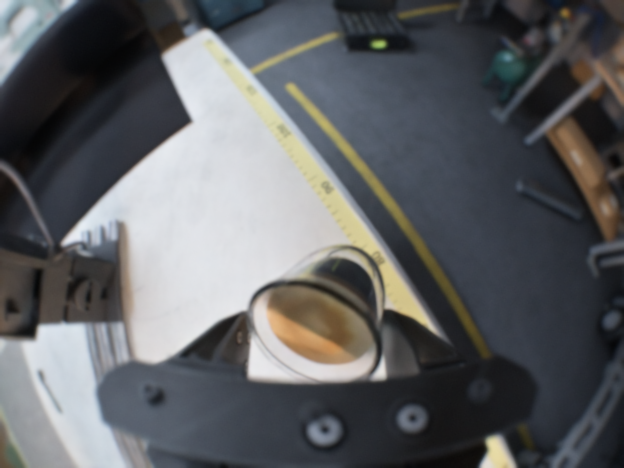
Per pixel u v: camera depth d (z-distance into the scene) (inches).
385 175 47.81
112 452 8.79
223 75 13.45
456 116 49.92
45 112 12.59
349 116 51.19
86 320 8.29
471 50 55.09
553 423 31.81
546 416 32.86
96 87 16.47
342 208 11.08
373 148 49.19
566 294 39.11
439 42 55.99
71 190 12.80
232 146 12.16
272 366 9.86
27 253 4.78
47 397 9.61
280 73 55.43
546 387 34.90
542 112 49.36
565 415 31.59
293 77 54.79
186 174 12.05
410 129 49.70
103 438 9.03
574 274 39.76
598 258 39.45
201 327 10.39
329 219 11.02
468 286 42.22
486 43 55.98
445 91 51.64
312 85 53.79
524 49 32.82
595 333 35.36
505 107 50.03
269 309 4.62
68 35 9.04
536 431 32.30
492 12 61.12
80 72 12.68
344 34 50.81
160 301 10.75
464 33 57.12
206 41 14.60
